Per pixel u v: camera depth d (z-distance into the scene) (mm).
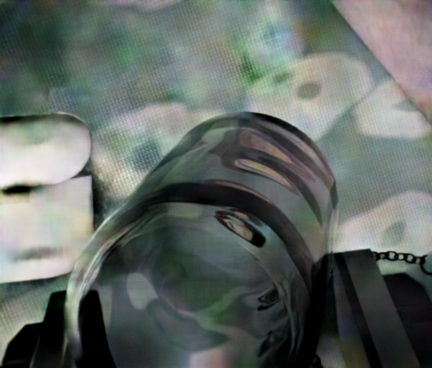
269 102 292
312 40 293
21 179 245
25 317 280
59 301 149
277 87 292
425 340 132
